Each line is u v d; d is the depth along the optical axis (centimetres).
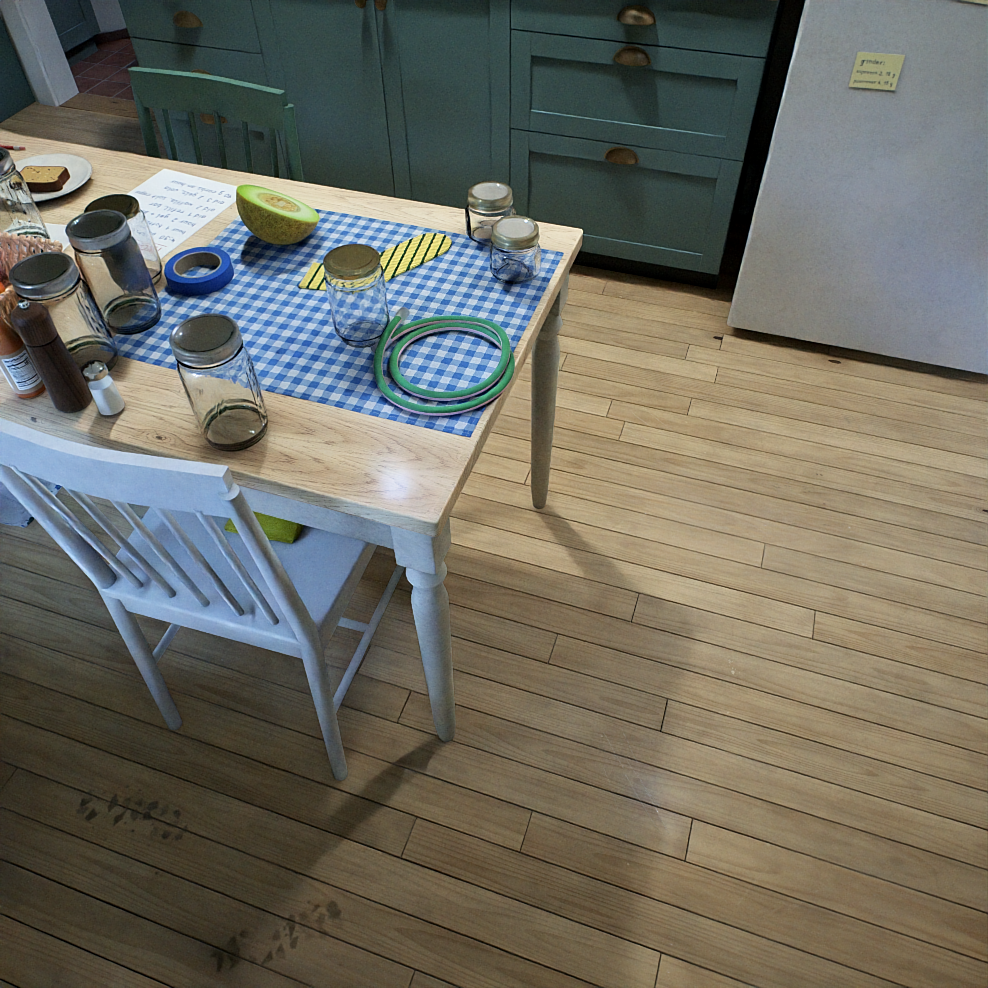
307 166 277.2
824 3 181.3
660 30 211.3
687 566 194.3
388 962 140.0
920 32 179.4
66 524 123.7
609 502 207.9
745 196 293.7
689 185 238.9
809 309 235.2
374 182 273.1
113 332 134.6
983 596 188.0
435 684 146.6
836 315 233.8
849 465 215.3
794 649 179.2
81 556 128.8
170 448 116.6
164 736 167.6
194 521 146.1
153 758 164.5
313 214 150.7
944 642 179.8
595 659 178.1
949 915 143.7
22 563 197.3
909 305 224.6
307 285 141.8
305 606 124.7
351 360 128.9
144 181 167.8
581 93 230.1
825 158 204.4
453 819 155.8
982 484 210.3
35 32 346.4
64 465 100.6
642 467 215.7
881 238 214.1
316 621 131.9
